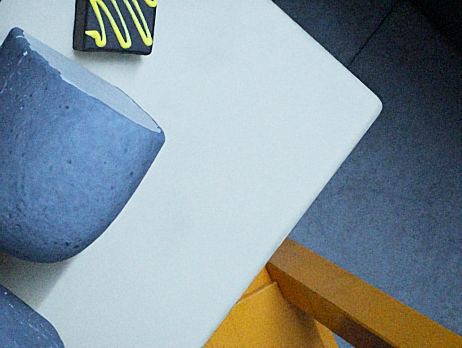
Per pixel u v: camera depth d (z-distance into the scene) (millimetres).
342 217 1169
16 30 462
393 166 1178
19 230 396
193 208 520
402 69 1164
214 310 531
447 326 1228
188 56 508
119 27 478
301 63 526
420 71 1171
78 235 396
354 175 1166
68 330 511
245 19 514
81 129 378
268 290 991
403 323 801
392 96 1165
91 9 474
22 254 413
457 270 1221
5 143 396
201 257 525
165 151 512
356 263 1182
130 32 480
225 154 521
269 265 991
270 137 526
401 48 1160
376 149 1169
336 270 923
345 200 1167
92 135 378
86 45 475
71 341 512
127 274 515
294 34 522
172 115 510
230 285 532
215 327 534
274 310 996
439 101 1183
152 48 503
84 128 378
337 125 536
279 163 530
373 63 1153
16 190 388
